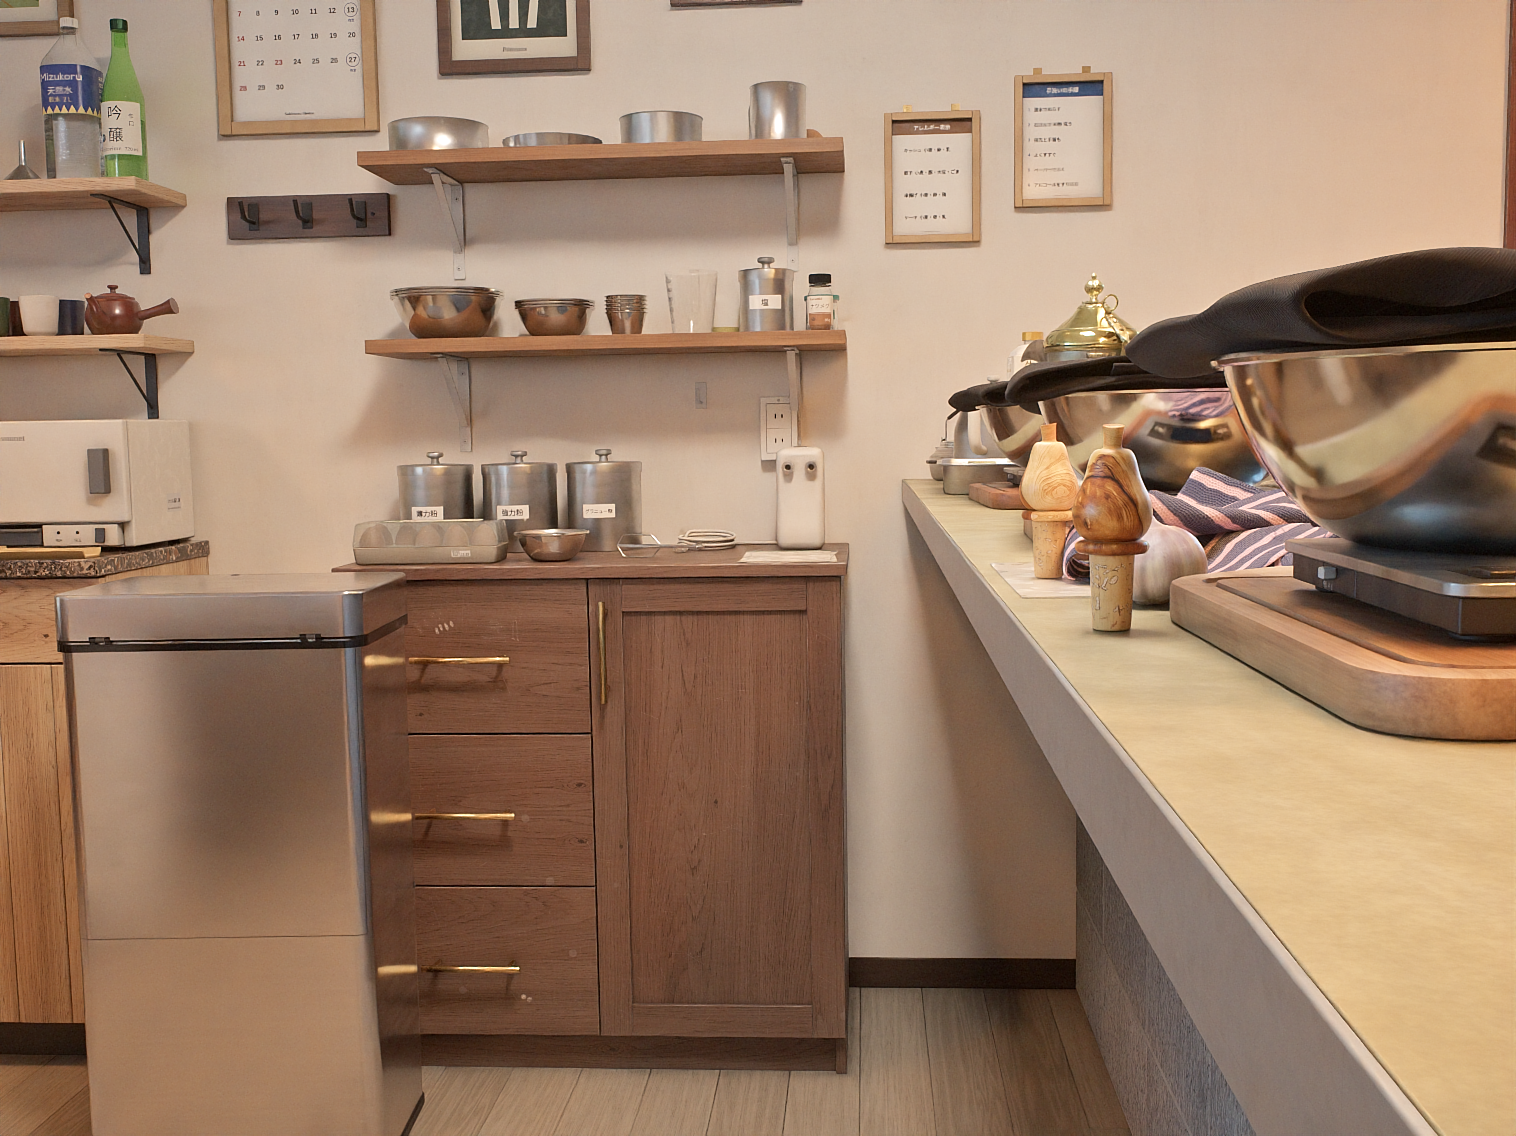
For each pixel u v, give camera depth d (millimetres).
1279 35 2762
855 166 2835
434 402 2932
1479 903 299
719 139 2847
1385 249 2786
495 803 2557
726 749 2530
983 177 2822
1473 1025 239
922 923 2967
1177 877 358
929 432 2874
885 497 2892
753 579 2491
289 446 2960
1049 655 632
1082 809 515
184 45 2898
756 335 2659
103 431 2672
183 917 2193
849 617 2919
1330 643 515
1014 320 2843
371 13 2849
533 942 2576
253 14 2876
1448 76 2749
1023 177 2809
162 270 2943
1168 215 2806
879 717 2933
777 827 2537
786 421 2860
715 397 2895
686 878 2556
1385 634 534
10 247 2959
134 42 2904
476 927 2581
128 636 2148
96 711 2165
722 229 2863
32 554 2558
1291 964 267
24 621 2582
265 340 2943
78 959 2635
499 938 2580
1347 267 502
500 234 2892
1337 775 409
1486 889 307
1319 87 2766
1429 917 291
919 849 2953
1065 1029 2760
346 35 2868
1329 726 474
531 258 2893
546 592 2516
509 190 2883
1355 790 392
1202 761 428
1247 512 976
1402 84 2756
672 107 2848
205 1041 2211
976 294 2843
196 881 2188
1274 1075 274
